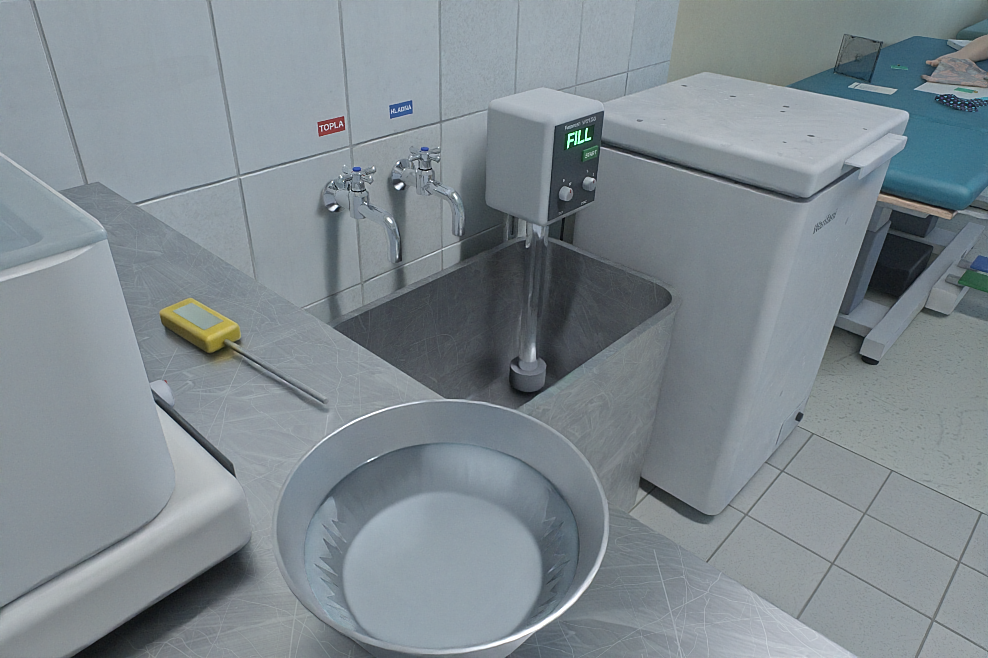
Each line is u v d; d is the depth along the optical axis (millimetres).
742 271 1286
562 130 1180
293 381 522
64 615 319
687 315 1405
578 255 1418
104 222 764
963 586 1486
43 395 278
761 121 1343
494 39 1281
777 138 1254
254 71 968
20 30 756
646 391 1297
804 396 1770
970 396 2048
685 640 361
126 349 305
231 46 931
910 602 1448
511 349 1591
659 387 1343
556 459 392
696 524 1609
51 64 791
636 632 364
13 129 786
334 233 1181
